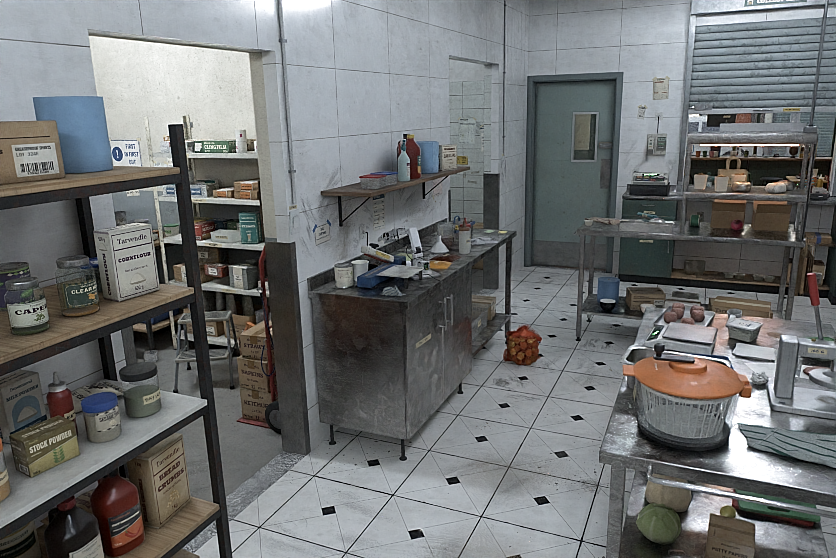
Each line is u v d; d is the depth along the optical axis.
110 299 1.812
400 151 3.861
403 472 3.287
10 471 1.640
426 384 3.471
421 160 4.118
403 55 4.139
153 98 5.083
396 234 3.685
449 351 3.759
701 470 1.667
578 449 3.467
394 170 4.159
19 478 1.607
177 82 4.948
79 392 2.006
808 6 5.745
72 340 1.568
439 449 3.500
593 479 3.185
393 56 4.012
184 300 1.902
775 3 5.778
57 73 1.971
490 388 4.246
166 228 5.367
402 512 2.960
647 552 2.304
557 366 4.579
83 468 1.646
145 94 5.106
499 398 4.097
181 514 2.075
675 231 4.663
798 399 1.994
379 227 4.030
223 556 2.184
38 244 1.961
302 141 3.190
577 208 7.168
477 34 5.376
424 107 4.510
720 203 4.684
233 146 4.458
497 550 2.691
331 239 3.519
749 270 6.504
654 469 1.718
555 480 3.185
